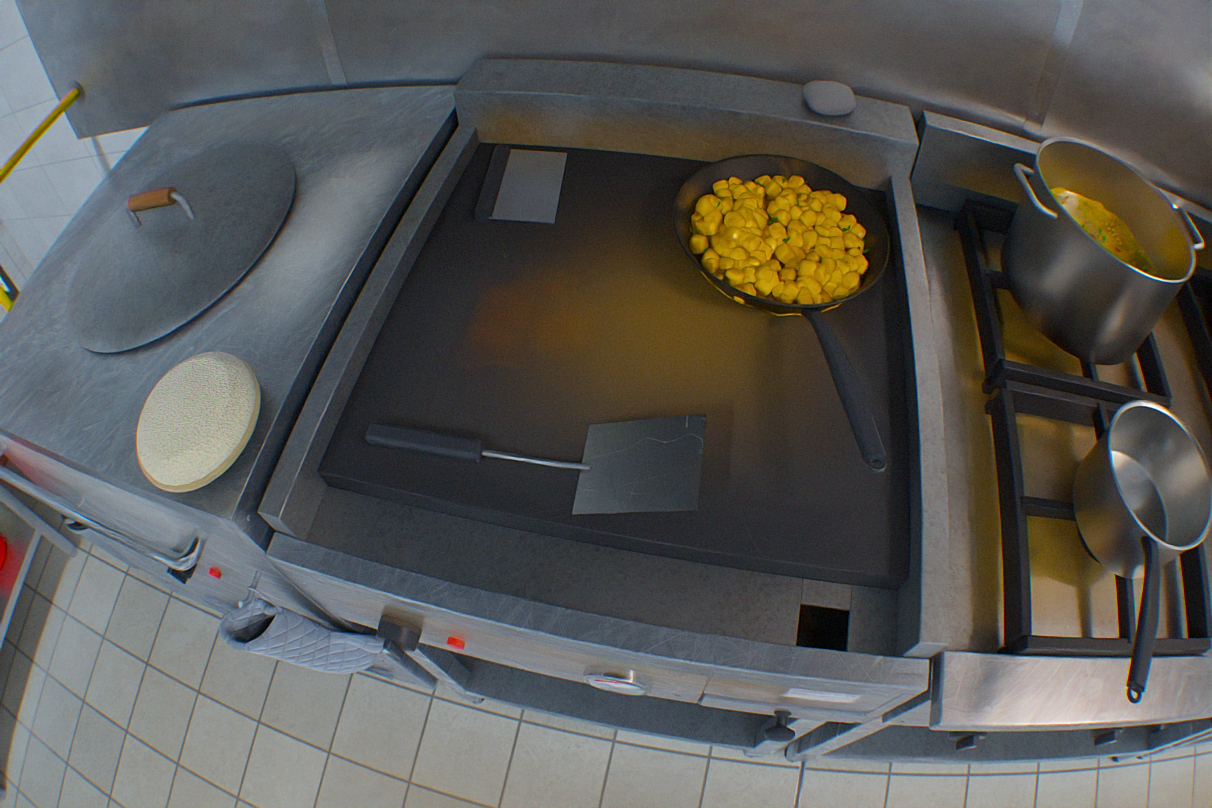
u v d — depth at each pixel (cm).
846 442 65.1
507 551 63.8
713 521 61.3
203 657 136.8
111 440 64.3
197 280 75.0
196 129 102.1
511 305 76.7
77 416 66.6
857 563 58.1
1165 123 68.7
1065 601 60.1
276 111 100.9
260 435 63.8
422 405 69.7
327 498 67.5
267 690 133.1
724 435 66.3
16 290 102.7
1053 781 110.2
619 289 77.3
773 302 69.1
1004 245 78.6
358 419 69.2
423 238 83.3
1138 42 61.2
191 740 124.7
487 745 127.5
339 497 67.5
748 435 66.1
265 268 77.7
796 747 111.6
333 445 67.5
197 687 132.4
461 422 68.4
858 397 58.6
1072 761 111.8
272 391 66.8
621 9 84.4
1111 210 74.3
